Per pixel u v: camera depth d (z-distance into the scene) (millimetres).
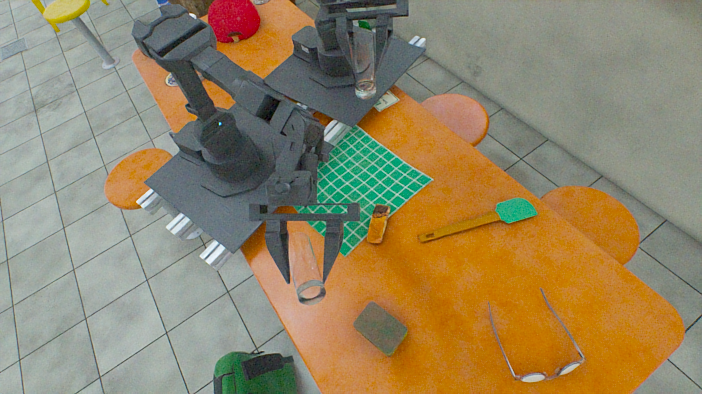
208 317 1634
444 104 1512
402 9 617
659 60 1269
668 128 1368
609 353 697
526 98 1863
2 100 2763
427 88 2212
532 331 736
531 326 741
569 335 713
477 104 1484
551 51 1598
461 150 998
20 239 2020
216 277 1734
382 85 1109
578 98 1615
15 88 2825
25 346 1680
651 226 1579
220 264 902
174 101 1279
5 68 3003
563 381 683
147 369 1549
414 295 806
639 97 1394
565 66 1582
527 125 1960
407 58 1160
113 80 2704
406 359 740
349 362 752
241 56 1366
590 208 1183
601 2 1321
